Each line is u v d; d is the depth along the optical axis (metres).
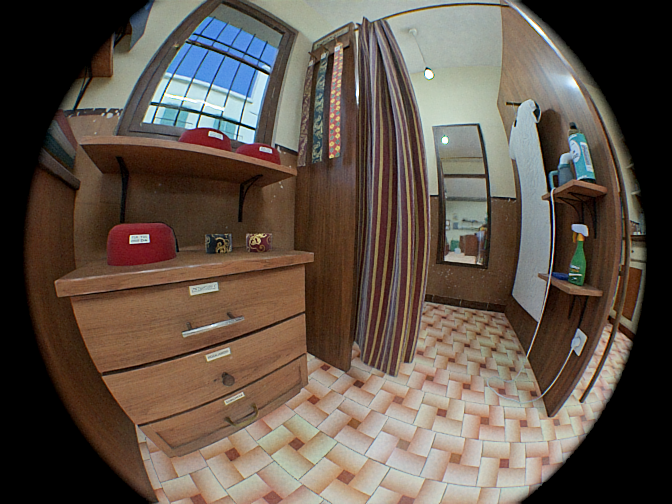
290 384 0.511
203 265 0.281
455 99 1.213
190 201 0.482
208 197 0.535
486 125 1.092
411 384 0.641
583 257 0.211
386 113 0.544
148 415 0.133
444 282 1.569
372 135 0.563
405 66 0.469
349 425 0.452
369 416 0.490
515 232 1.097
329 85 0.690
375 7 0.546
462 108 1.198
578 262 0.231
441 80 1.233
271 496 0.147
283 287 0.466
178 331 0.244
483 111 1.064
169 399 0.192
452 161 1.385
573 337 0.220
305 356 0.555
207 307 0.300
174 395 0.205
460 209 1.406
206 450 0.234
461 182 1.365
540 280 0.521
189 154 0.306
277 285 0.450
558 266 0.440
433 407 0.481
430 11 0.433
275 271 0.442
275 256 0.424
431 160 1.533
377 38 0.461
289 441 0.366
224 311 0.332
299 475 0.239
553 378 0.243
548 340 0.397
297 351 0.523
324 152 0.743
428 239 0.547
